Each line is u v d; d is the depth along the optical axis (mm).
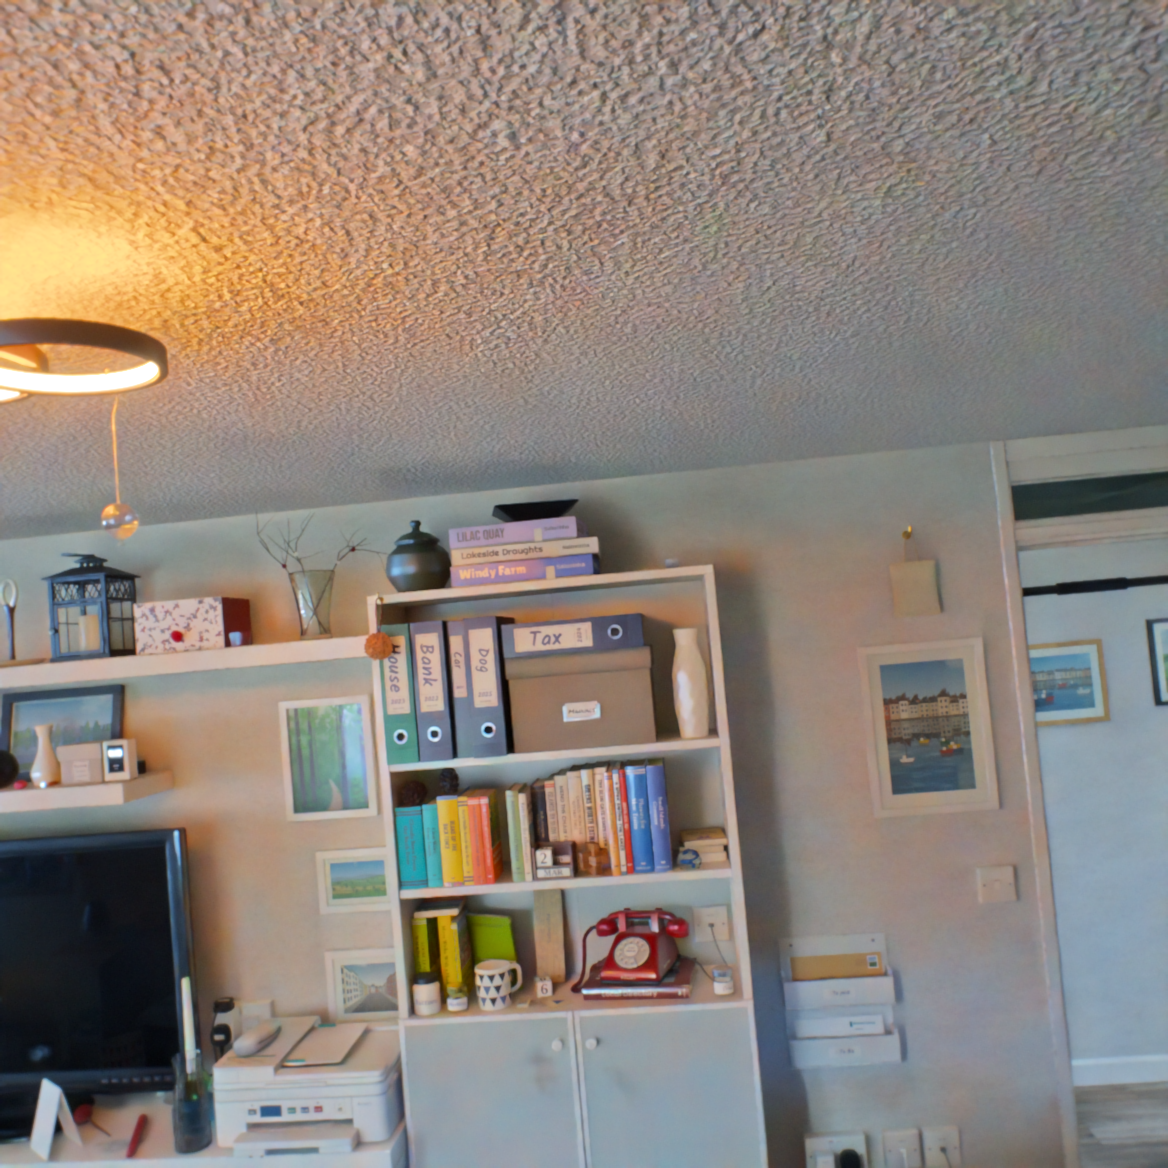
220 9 644
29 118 748
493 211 981
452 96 771
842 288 1298
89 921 2543
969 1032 2531
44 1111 2371
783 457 2570
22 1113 2536
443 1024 2347
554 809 2457
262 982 2696
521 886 2367
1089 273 1320
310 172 871
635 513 2663
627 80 770
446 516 2707
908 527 2553
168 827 2738
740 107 824
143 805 2746
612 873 2383
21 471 1954
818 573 2614
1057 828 4062
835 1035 2535
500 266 1125
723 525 2641
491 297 1221
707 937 2557
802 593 2616
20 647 2798
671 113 825
